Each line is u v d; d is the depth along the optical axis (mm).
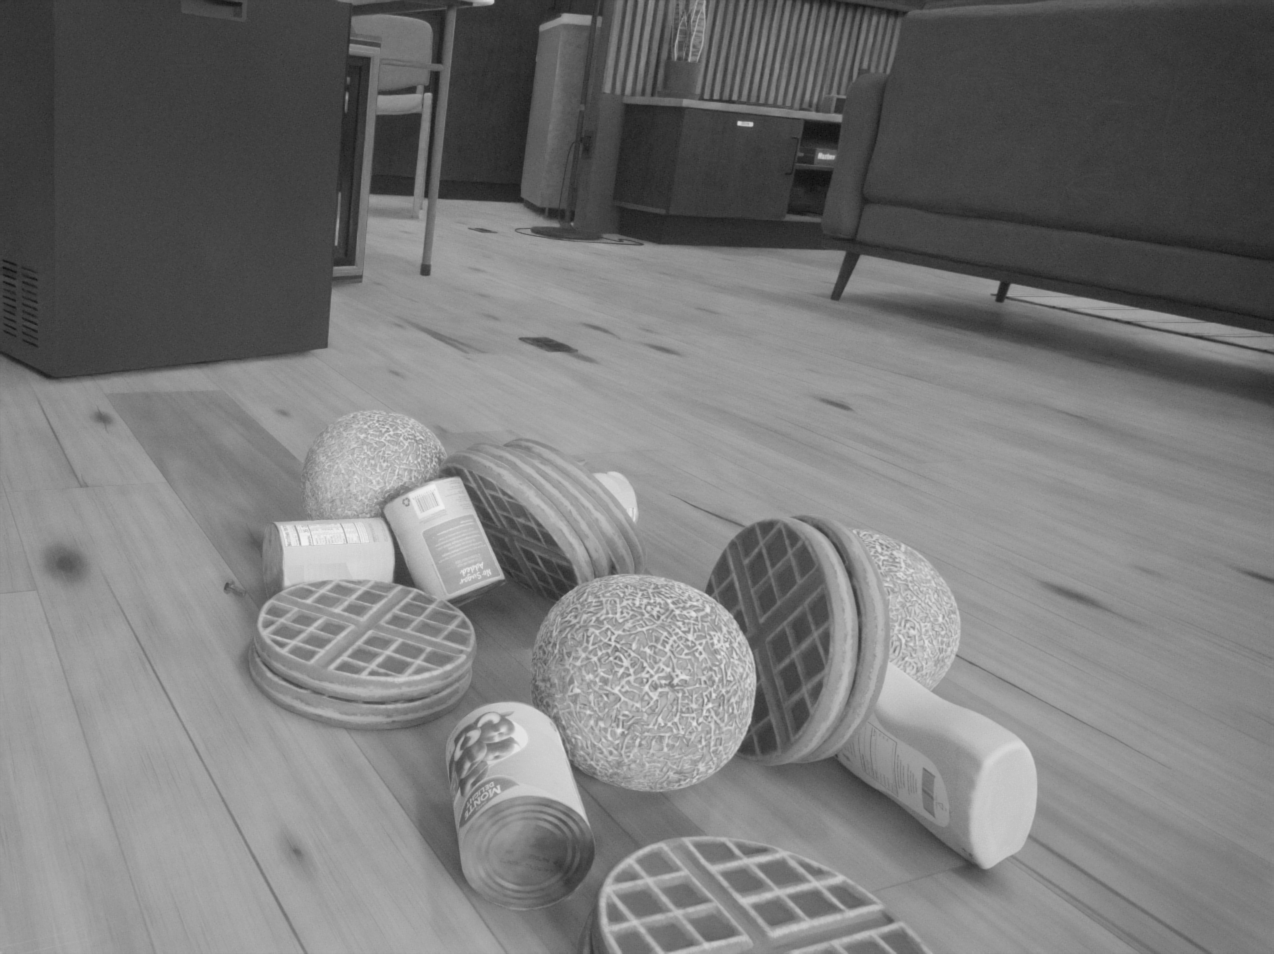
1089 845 727
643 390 1885
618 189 4483
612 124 4413
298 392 1679
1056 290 2535
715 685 677
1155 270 2333
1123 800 783
